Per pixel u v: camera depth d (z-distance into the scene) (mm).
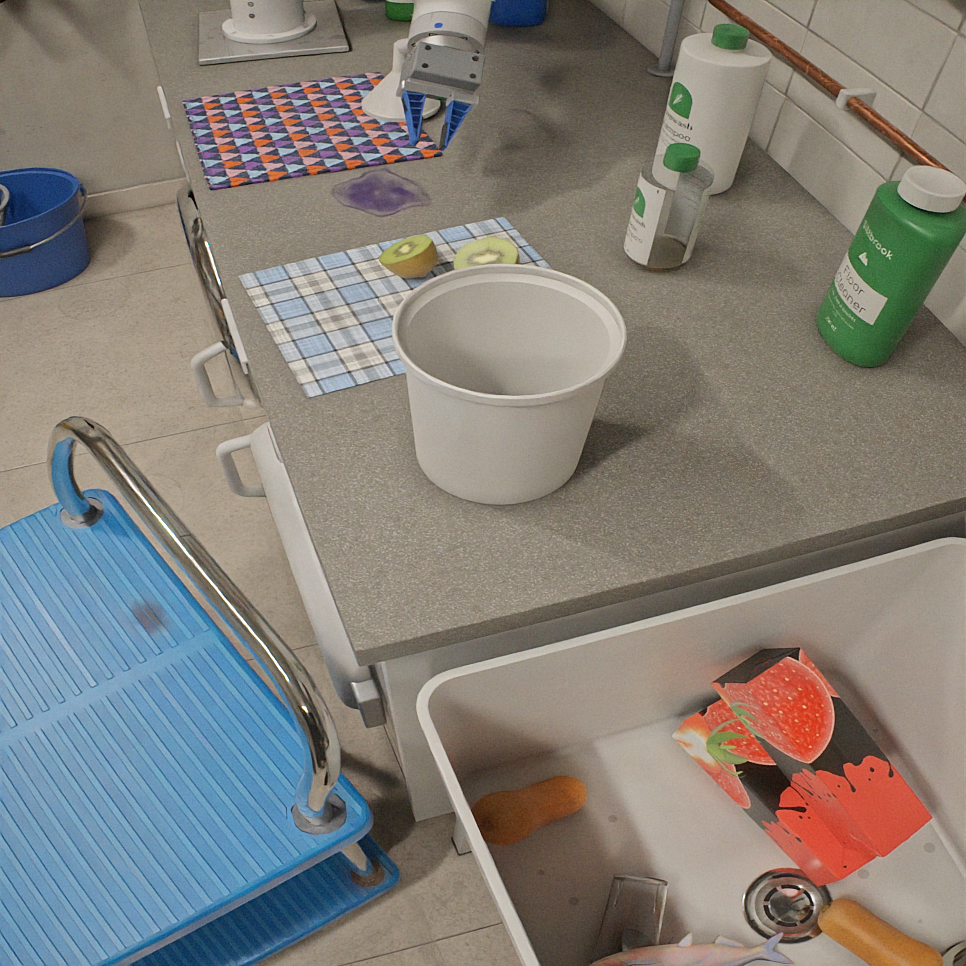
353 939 1321
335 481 756
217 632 867
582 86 1154
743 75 863
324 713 642
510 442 658
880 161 916
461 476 715
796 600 790
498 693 762
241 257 918
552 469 715
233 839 749
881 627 937
